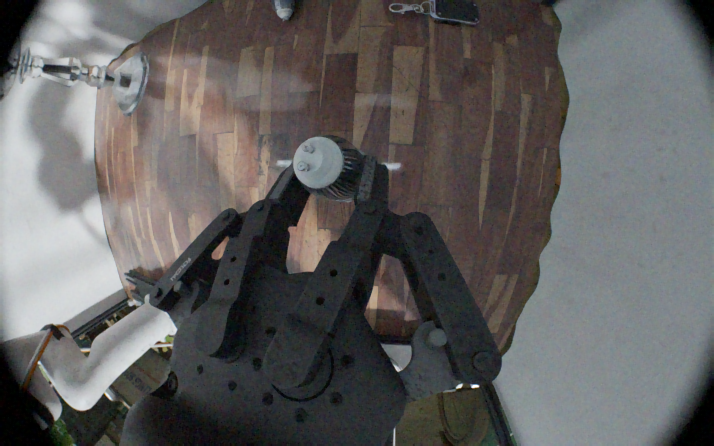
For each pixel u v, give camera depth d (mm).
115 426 1116
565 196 232
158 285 63
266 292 61
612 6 79
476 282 295
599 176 169
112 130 302
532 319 268
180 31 237
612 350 115
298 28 231
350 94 251
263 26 233
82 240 304
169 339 916
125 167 319
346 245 64
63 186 238
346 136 264
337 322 50
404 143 259
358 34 228
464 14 194
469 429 586
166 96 271
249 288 62
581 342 164
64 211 243
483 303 302
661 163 82
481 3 195
